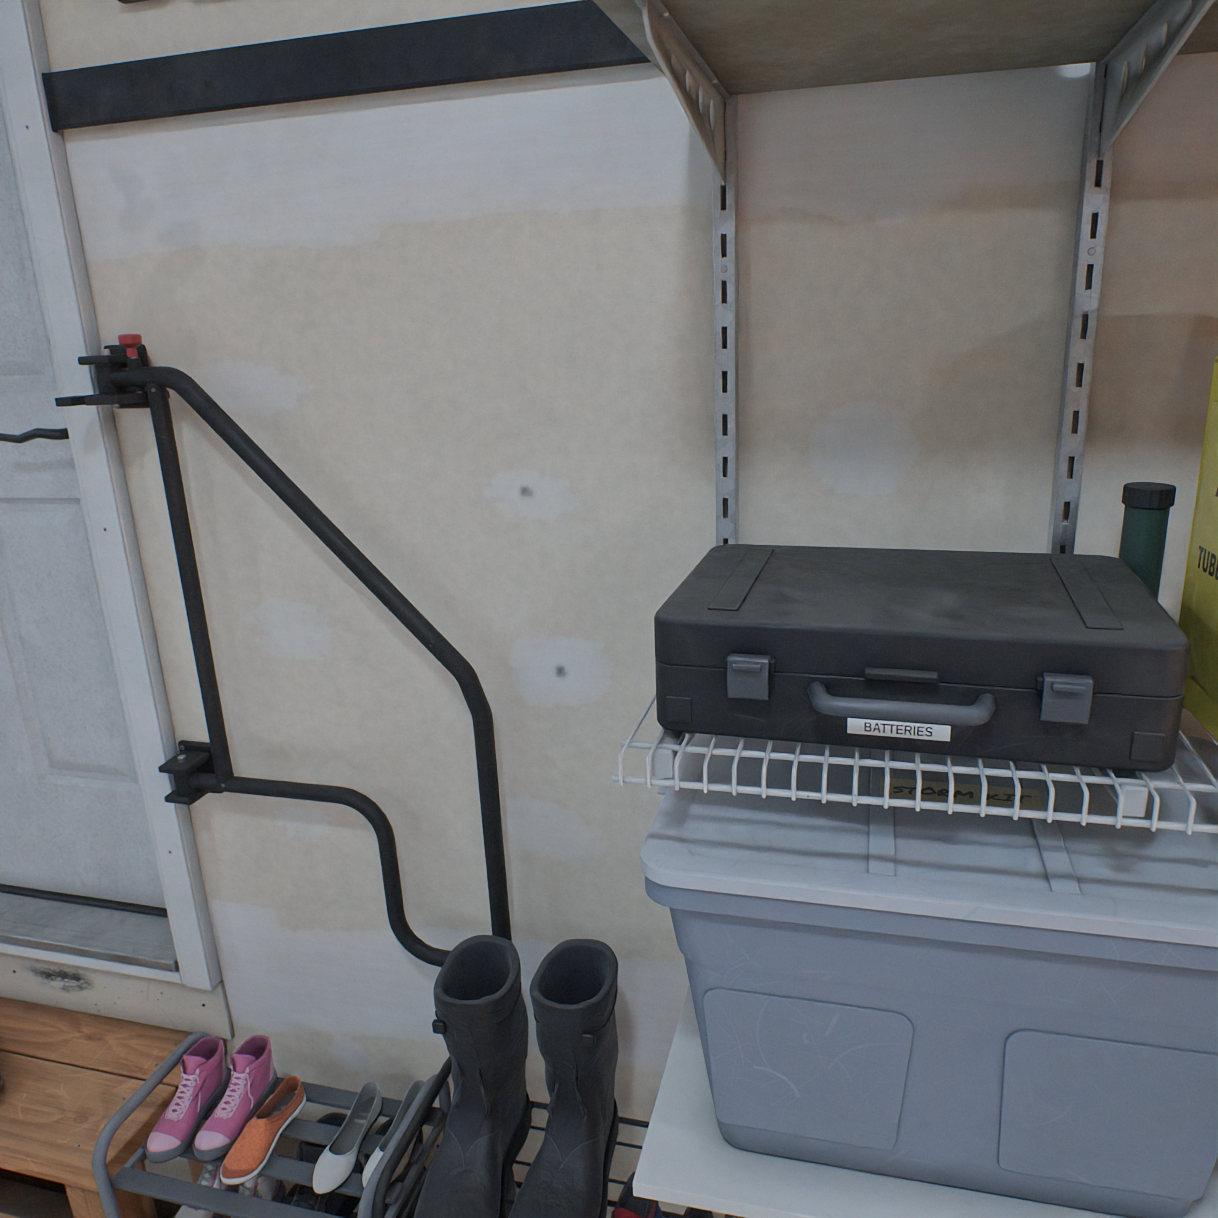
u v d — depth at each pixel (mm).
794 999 918
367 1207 1245
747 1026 947
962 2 739
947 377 1096
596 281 1164
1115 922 784
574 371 1204
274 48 1158
